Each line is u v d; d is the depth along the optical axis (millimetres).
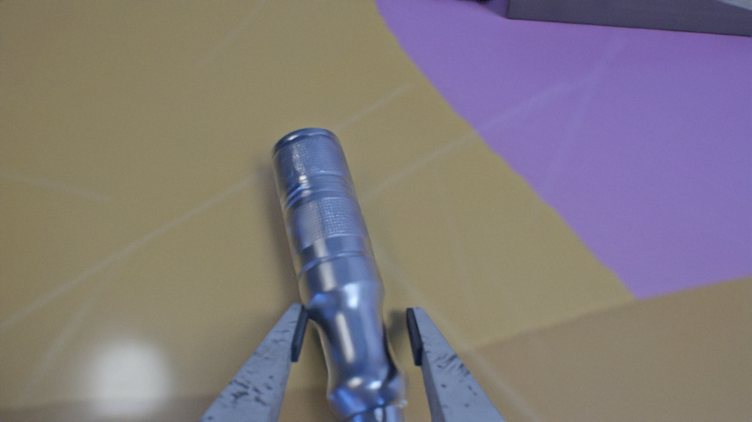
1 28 283
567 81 242
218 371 192
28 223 226
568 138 228
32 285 212
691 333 187
